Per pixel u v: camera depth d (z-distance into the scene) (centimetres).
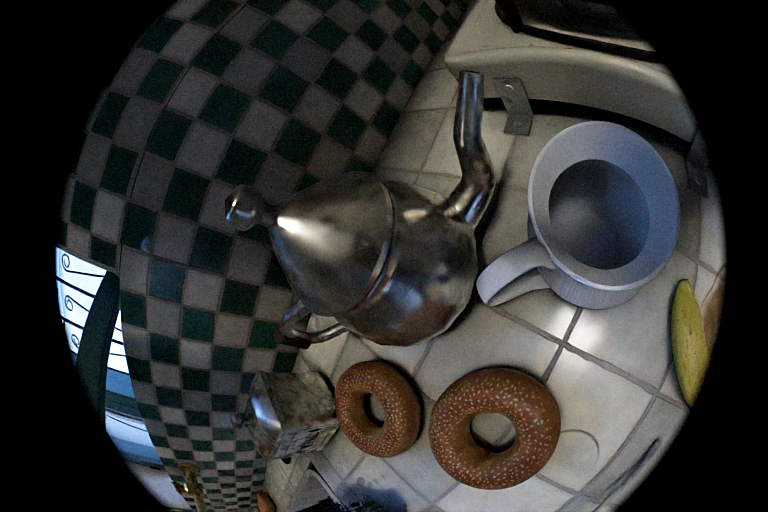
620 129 6.1
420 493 15.1
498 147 19.7
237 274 23.9
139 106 8.8
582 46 7.6
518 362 14.6
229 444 27.6
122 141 8.9
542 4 9.7
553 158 9.5
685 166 5.9
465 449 12.7
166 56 8.1
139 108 9.0
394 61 26.7
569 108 14.8
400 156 28.7
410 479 16.4
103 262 10.4
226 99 16.1
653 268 5.0
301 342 18.8
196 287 20.5
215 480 25.4
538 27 10.5
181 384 20.3
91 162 6.1
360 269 10.3
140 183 12.5
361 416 20.3
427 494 14.6
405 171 27.4
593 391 10.0
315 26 17.6
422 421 18.0
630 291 6.9
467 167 13.2
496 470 10.1
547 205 9.9
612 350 10.0
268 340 29.3
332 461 23.5
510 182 18.3
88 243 8.1
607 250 11.4
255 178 22.0
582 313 12.3
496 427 13.8
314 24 17.4
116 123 7.2
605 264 11.4
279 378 22.6
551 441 8.7
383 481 18.0
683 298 5.5
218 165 18.5
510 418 11.3
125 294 13.4
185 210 17.5
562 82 11.3
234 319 25.0
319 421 20.2
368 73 25.3
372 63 24.9
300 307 16.1
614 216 10.9
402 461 17.7
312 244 10.1
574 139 8.5
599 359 10.5
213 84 14.2
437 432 13.8
